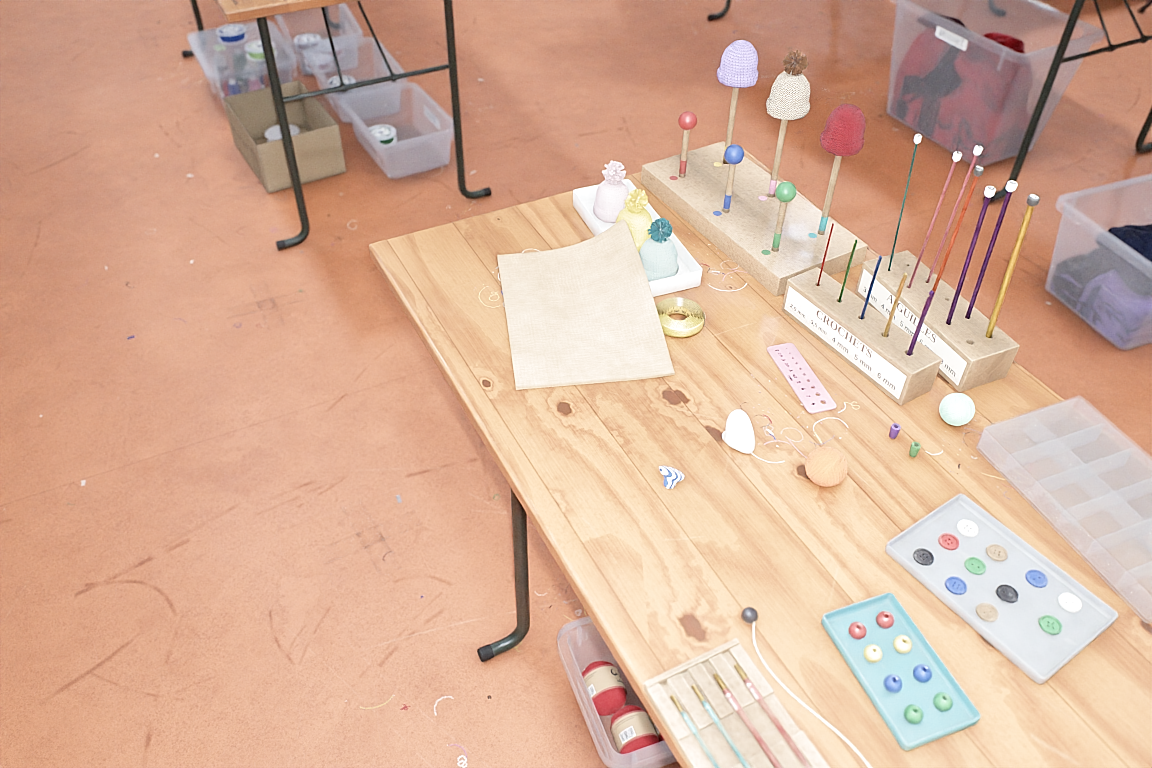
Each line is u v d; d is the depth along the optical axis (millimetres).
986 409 1212
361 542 1987
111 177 3034
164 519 2025
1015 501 1100
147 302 2567
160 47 3748
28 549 1964
